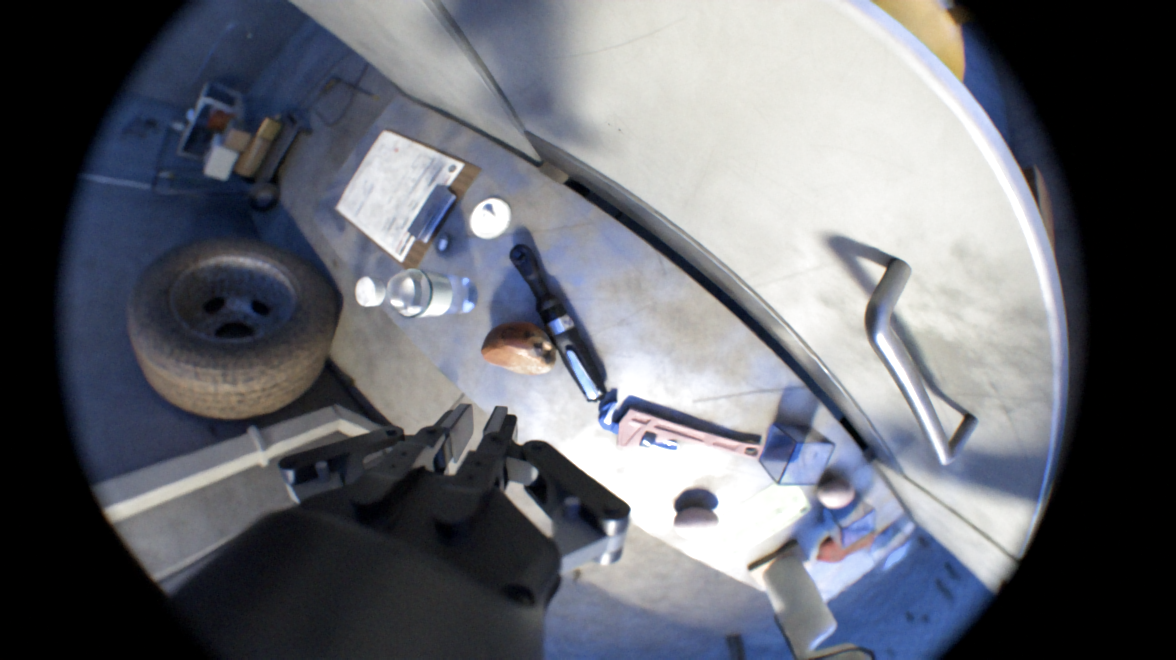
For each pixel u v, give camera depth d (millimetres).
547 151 358
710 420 397
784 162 108
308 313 919
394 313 483
